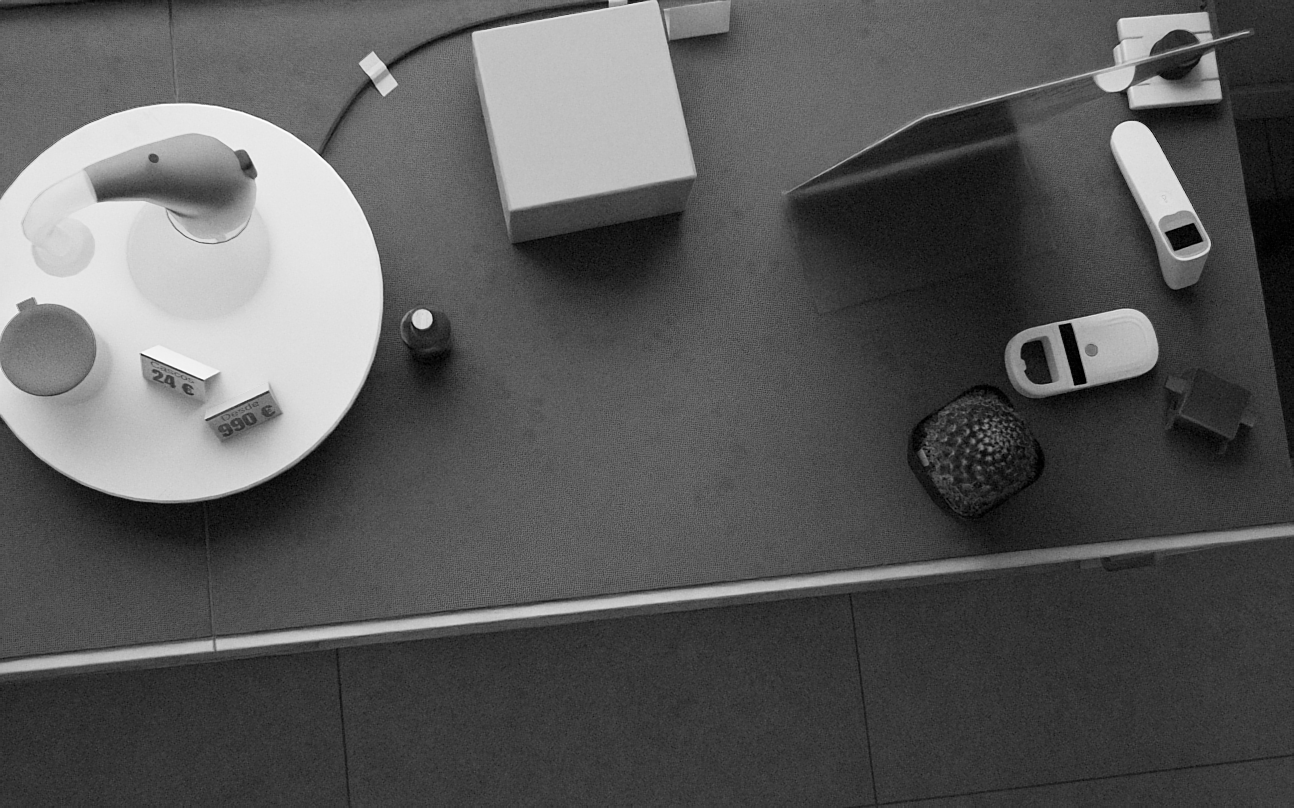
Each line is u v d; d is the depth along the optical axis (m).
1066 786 1.946
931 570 1.371
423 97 1.398
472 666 1.917
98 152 1.316
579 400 1.367
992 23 1.446
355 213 1.323
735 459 1.369
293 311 1.308
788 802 1.919
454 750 1.901
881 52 1.434
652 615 1.941
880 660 1.953
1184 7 1.461
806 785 1.924
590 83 1.306
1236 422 1.375
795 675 1.943
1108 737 1.958
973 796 1.936
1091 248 1.420
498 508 1.349
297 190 1.323
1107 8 1.456
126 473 1.279
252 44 1.394
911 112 1.427
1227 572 2.000
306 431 1.294
